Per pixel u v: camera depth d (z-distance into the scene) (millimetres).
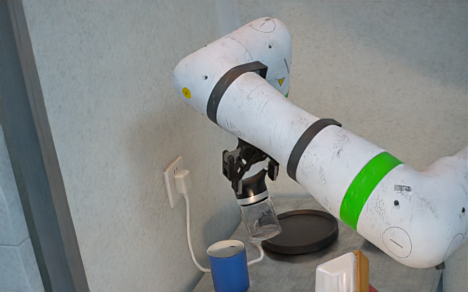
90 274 1594
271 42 1505
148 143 1800
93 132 1597
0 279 1552
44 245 1536
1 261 1531
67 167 1518
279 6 2099
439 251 1238
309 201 2228
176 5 1909
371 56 2073
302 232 2050
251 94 1396
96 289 1614
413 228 1233
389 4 2003
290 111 1377
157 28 1827
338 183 1294
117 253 1687
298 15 2092
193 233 2014
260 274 1938
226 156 1666
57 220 1485
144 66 1777
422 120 2097
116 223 1682
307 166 1329
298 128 1353
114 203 1673
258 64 1464
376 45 2057
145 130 1786
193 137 2005
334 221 2067
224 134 2176
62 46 1493
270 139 1376
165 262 1881
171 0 1886
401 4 1993
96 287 1614
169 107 1887
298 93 2180
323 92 2156
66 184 1516
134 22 1733
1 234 1502
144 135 1783
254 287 1892
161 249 1863
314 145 1327
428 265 1258
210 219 2103
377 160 1290
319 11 2070
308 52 2124
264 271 1947
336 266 1744
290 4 2087
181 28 1935
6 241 1505
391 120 2125
